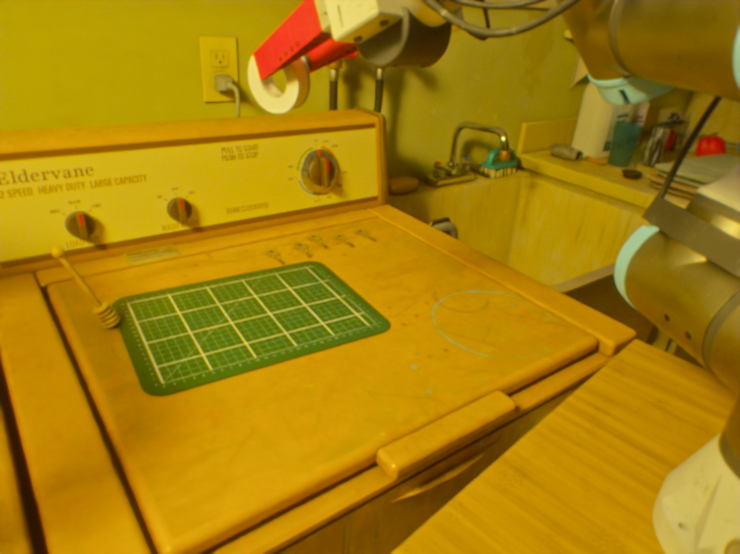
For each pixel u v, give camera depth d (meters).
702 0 0.243
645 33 0.277
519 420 0.626
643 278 0.438
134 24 0.933
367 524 0.520
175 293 0.732
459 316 0.734
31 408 0.531
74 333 0.641
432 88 1.375
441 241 0.962
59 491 0.450
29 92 0.886
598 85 0.354
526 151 1.669
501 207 1.575
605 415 0.525
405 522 0.563
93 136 0.789
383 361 0.633
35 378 0.570
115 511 0.436
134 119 0.993
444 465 0.564
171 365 0.596
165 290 0.738
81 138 0.775
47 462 0.475
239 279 0.779
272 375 0.596
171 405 0.544
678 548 0.384
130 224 0.833
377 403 0.567
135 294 0.723
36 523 0.597
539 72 1.588
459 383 0.606
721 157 1.510
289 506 0.470
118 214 0.819
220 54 1.030
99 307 0.642
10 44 0.848
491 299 0.782
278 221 0.981
